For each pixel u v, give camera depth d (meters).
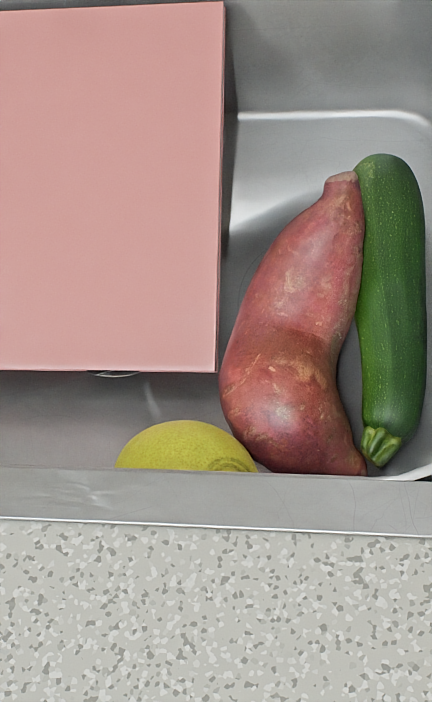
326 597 0.426
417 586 0.423
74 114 0.693
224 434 0.573
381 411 0.609
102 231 0.684
